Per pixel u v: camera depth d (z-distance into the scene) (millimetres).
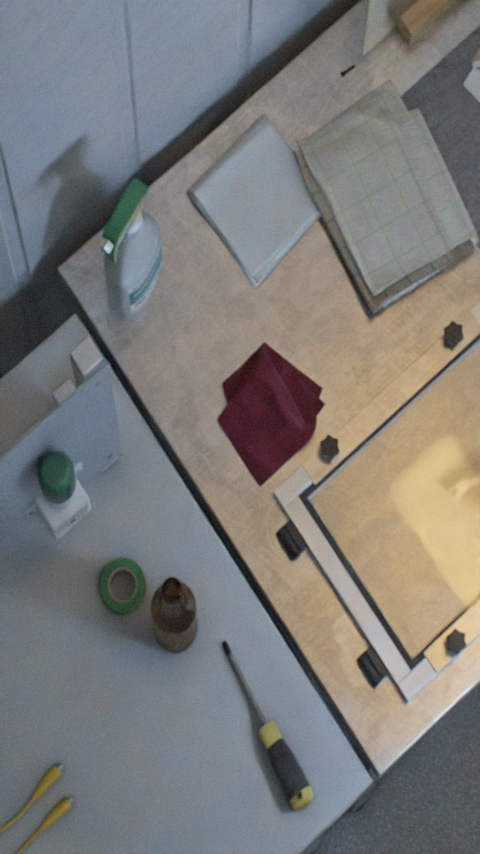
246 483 3107
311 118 3220
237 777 3022
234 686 3048
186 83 3101
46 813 3011
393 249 3155
